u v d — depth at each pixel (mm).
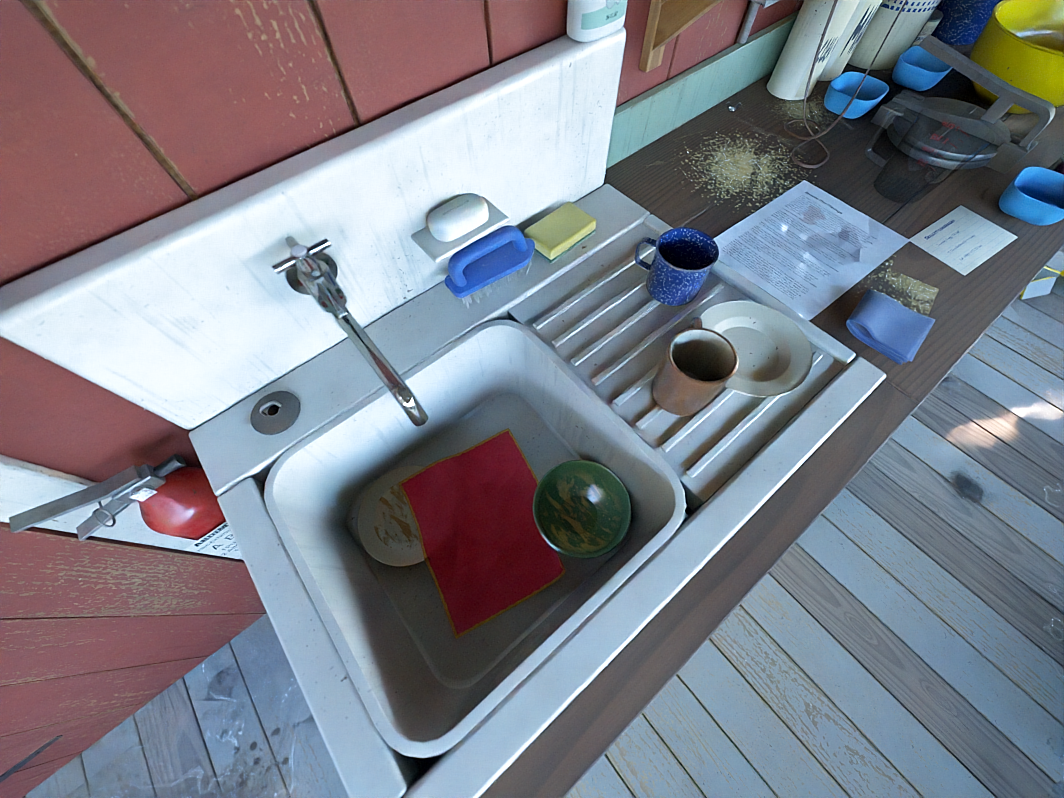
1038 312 1700
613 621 443
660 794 1056
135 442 598
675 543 477
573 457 728
